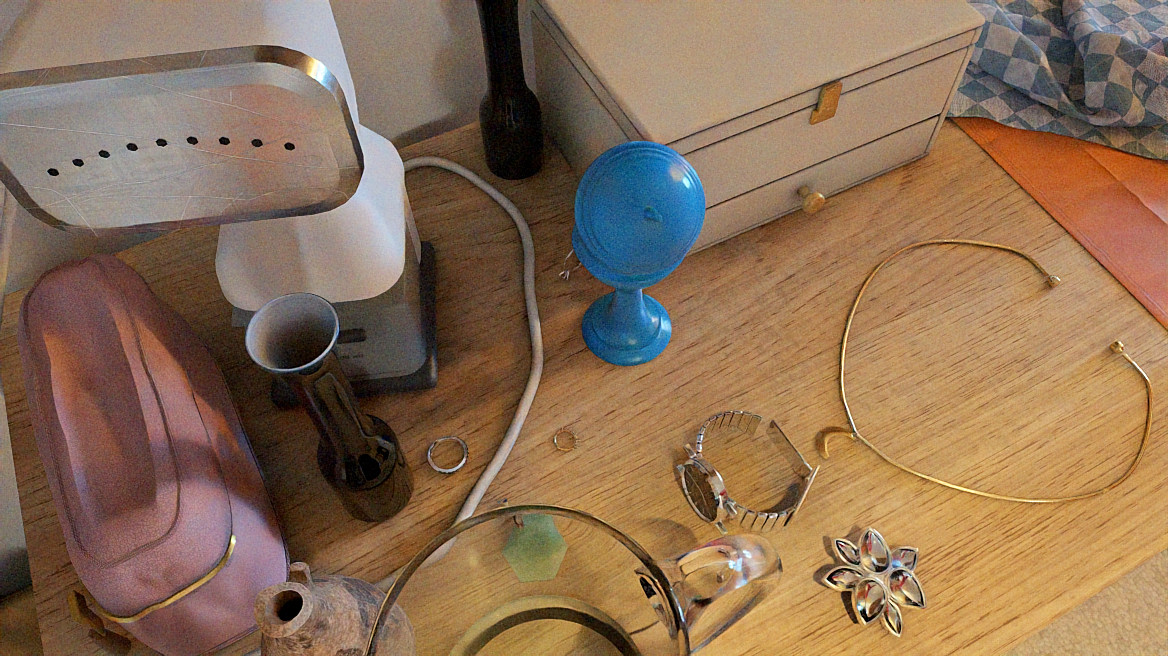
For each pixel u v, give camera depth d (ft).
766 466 1.497
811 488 1.473
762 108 1.491
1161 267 1.719
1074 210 1.802
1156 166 1.871
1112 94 1.875
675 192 1.224
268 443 1.531
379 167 1.387
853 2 1.618
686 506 1.459
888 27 1.577
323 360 1.063
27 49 0.784
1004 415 1.544
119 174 0.855
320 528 1.444
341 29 1.721
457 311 1.682
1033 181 1.849
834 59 1.529
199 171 0.866
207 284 1.725
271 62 0.775
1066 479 1.475
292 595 1.059
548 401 1.572
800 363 1.609
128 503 1.117
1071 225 1.781
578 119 1.707
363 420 1.267
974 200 1.824
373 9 1.720
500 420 1.552
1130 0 2.182
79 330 1.303
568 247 1.765
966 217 1.799
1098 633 4.007
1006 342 1.629
